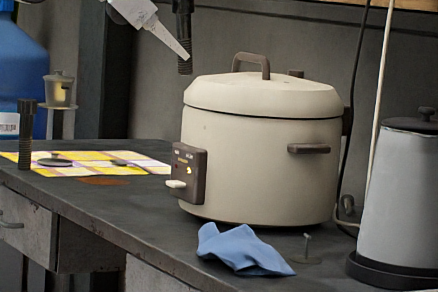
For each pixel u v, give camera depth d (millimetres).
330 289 1623
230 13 2664
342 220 2101
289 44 2461
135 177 2381
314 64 2384
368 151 2234
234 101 1913
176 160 1996
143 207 2087
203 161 1944
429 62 2082
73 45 3422
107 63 3065
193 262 1718
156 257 1857
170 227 1941
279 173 1919
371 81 2224
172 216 2029
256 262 1669
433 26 2066
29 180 2264
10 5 3066
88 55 3050
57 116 3528
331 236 1962
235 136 1917
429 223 1637
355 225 2024
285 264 1698
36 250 2291
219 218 1946
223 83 1947
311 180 1946
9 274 3467
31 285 3506
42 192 2262
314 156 1942
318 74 2372
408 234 1640
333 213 2023
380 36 2200
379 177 1672
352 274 1692
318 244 1895
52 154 2440
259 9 2552
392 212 1650
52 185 2231
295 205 1937
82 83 3084
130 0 2043
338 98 2000
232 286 1603
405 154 1643
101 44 2981
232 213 1934
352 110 2040
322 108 1938
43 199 2258
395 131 1654
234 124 1916
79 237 2253
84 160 2533
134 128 3085
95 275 3140
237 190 1926
